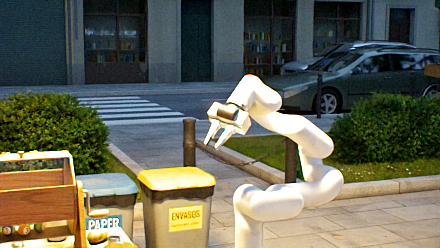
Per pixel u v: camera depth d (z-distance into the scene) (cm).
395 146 695.2
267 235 475.1
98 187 360.6
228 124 194.0
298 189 206.8
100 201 357.2
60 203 192.4
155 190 372.3
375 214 533.3
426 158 710.6
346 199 582.5
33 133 537.9
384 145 696.3
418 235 476.3
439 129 707.3
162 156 795.2
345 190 581.5
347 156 680.9
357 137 685.5
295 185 208.1
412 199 584.0
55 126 555.8
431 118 710.1
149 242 397.1
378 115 678.7
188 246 386.2
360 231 485.8
